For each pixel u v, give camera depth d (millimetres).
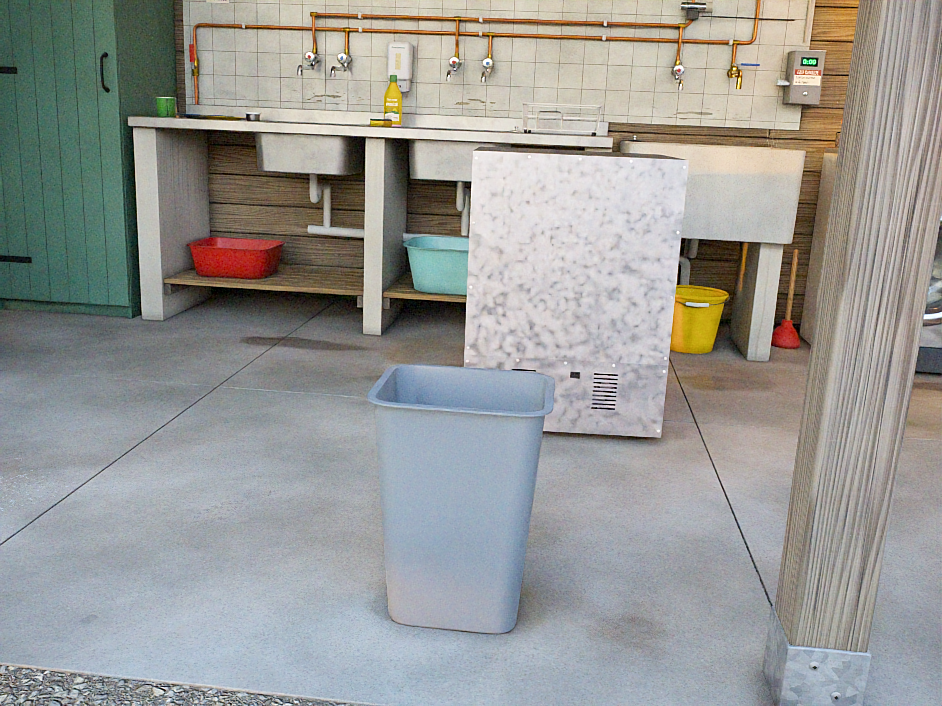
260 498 2194
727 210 3549
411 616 1658
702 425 2884
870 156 1244
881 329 1298
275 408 2870
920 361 3604
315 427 2711
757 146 4064
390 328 4037
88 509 2094
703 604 1790
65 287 3987
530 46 4065
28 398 2864
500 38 4072
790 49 3944
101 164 3838
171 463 2387
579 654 1602
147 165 3834
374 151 3710
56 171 3865
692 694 1502
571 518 2157
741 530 2134
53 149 3844
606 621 1713
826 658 1424
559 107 4114
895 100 1224
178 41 4252
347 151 3790
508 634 1655
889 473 1346
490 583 1617
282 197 4372
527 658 1583
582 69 4063
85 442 2510
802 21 3912
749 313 3743
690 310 3749
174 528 2017
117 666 1510
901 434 1331
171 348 3538
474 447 1540
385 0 4090
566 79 4081
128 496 2173
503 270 2586
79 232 3919
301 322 4079
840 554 1385
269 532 2018
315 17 4144
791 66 3872
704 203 3553
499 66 4101
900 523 2209
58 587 1750
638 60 4027
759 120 4028
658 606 1775
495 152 2507
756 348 3720
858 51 1289
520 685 1506
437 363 3487
